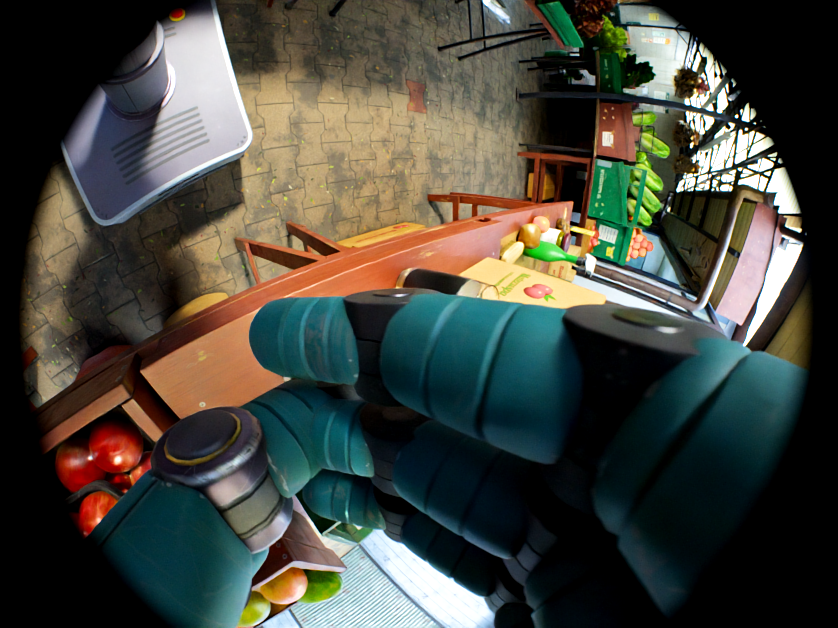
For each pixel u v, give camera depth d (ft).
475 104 4.672
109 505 0.289
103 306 1.595
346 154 3.331
